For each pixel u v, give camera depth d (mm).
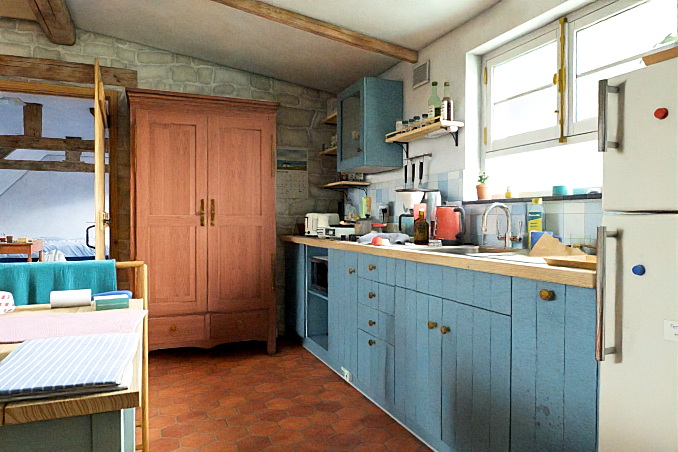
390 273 2356
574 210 2015
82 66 3506
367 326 2602
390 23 2833
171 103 3334
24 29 3371
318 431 2309
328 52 3384
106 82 3577
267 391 2846
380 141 3303
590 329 1295
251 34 3236
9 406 670
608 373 1211
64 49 3472
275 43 3340
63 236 10595
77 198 10692
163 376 3109
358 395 2785
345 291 2886
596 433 1282
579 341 1328
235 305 3517
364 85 3249
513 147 2536
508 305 1590
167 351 3699
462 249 2373
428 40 2996
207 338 3462
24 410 675
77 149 5998
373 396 2681
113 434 753
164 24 3244
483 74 2734
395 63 3434
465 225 2480
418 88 3182
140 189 3248
